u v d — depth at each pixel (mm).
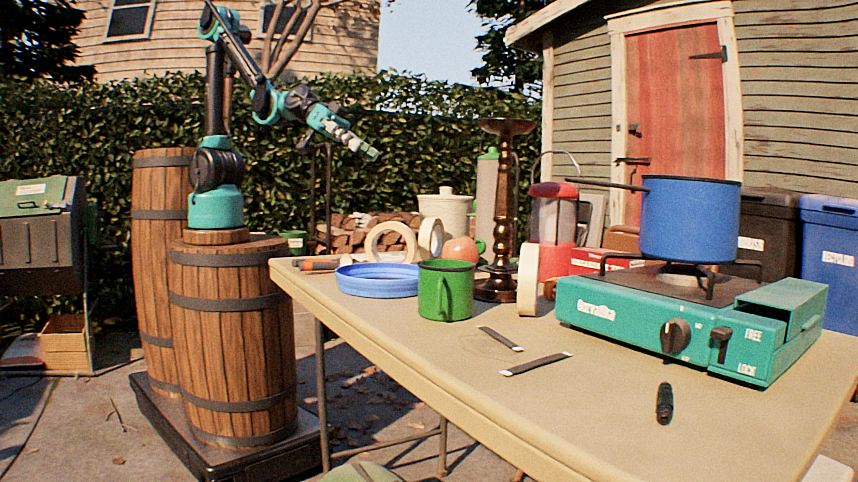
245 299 1239
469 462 1591
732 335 460
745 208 1919
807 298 476
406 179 3633
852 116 1746
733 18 2359
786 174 2216
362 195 3397
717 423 384
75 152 2399
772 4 2066
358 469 1119
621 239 1400
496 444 453
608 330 613
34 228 1672
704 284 618
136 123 2557
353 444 1674
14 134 2095
